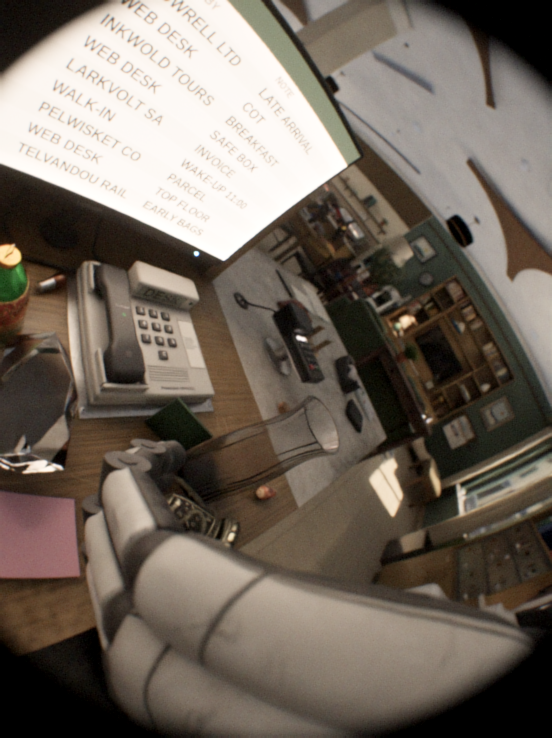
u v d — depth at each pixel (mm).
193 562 54
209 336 588
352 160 402
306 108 298
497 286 4392
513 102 1341
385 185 5927
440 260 5258
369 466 3131
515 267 3102
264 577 53
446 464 4903
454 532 2378
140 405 375
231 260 663
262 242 4080
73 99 187
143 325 404
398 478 3839
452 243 5129
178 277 478
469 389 4813
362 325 3260
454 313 5048
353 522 2229
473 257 4825
